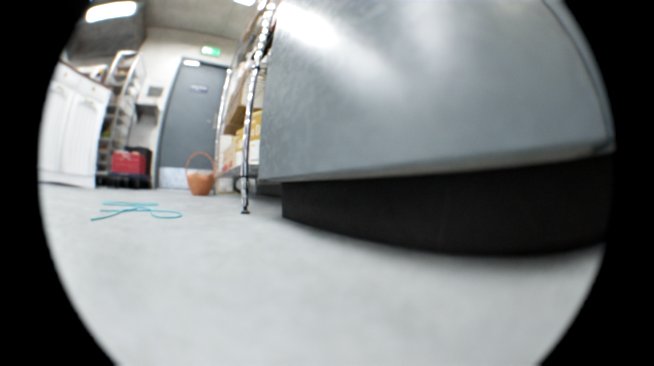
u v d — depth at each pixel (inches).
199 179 43.18
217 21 70.92
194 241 7.97
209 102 85.75
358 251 8.30
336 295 4.49
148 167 54.74
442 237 6.62
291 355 2.05
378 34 6.63
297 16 13.94
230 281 4.74
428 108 5.14
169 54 62.88
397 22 5.78
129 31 33.24
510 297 2.03
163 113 65.19
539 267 2.23
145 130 58.10
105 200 11.79
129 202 15.54
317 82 10.07
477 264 4.59
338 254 8.02
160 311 2.01
